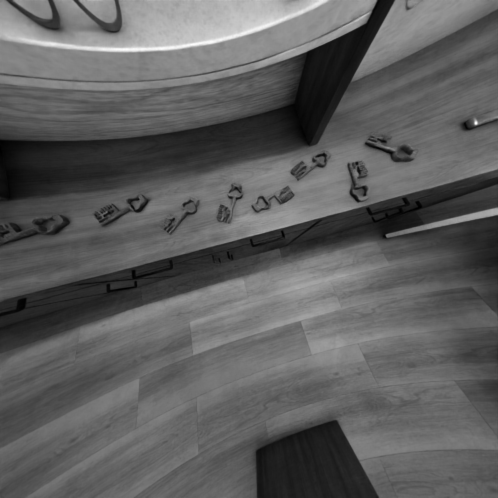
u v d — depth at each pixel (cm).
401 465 96.9
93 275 40.0
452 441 99.5
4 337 111.9
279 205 44.0
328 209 43.6
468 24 54.2
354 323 109.6
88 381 105.1
